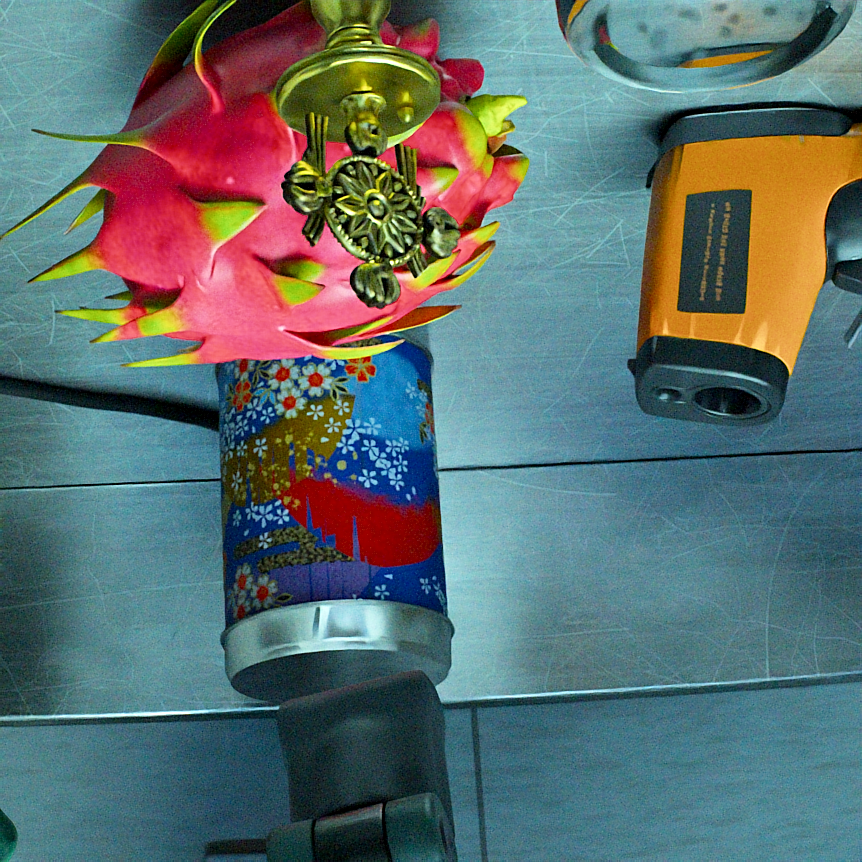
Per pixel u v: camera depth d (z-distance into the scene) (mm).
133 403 713
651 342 524
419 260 259
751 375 519
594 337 694
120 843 746
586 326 685
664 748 771
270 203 445
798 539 800
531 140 562
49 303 639
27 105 525
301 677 653
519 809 759
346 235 249
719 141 544
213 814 752
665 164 547
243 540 651
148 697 763
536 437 780
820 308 683
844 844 757
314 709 304
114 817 750
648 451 803
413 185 264
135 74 515
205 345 477
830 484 810
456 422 760
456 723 771
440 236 259
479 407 747
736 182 539
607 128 558
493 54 518
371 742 294
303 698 307
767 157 541
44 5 481
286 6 491
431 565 654
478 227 472
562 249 628
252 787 757
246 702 764
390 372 669
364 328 478
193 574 784
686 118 549
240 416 668
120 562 784
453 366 710
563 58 522
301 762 298
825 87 543
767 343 522
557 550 794
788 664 779
